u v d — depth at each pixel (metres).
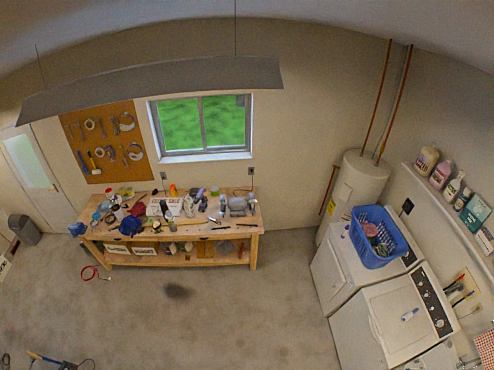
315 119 1.982
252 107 1.869
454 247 1.142
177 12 0.850
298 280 2.402
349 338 1.469
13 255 2.218
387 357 0.948
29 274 2.052
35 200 2.262
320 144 2.174
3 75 0.945
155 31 1.330
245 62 0.691
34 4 0.181
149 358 1.604
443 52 0.859
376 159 1.968
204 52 1.503
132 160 2.051
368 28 1.013
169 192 2.332
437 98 1.237
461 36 0.346
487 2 0.103
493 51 0.286
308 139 2.124
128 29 1.241
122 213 1.966
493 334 0.496
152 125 1.904
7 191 2.067
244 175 2.352
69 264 2.346
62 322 1.679
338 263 1.721
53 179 2.082
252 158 2.177
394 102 1.635
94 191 2.281
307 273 2.472
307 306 2.131
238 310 2.117
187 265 2.367
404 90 1.615
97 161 1.997
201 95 1.876
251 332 1.918
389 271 1.489
